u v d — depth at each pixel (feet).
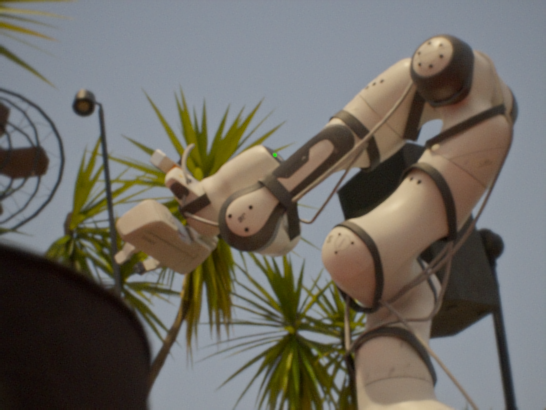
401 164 18.866
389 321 6.871
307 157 7.455
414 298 7.107
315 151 7.456
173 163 8.108
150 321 20.168
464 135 7.087
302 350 19.654
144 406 2.932
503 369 19.017
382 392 6.711
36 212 18.979
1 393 2.524
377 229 6.915
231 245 7.513
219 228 7.551
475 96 7.200
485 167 7.084
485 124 7.092
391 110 7.408
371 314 7.190
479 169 7.071
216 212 7.804
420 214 7.020
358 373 6.881
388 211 7.041
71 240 20.002
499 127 7.105
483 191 7.151
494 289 18.940
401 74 7.534
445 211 7.048
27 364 2.592
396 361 6.774
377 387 6.739
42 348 2.629
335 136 7.460
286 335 19.925
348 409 19.718
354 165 7.551
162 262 8.064
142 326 3.004
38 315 2.660
